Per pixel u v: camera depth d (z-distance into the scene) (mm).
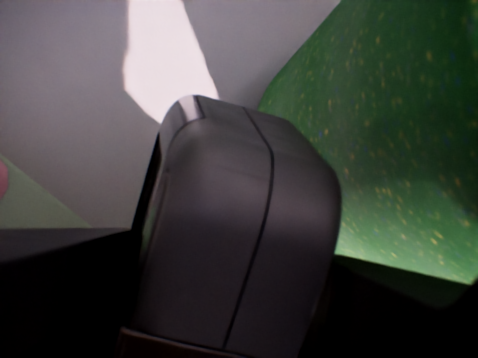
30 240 83
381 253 134
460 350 59
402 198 109
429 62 91
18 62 162
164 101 173
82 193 164
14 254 70
